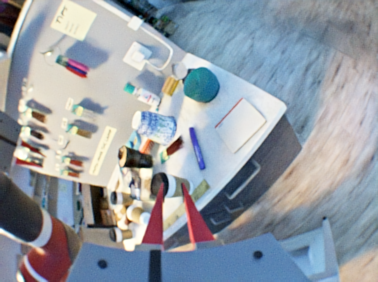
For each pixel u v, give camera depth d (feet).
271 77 4.152
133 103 2.046
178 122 1.694
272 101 1.061
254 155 1.347
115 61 1.613
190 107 1.641
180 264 0.196
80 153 1.894
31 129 1.222
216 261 0.207
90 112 1.653
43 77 1.115
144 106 2.167
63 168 1.784
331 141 2.606
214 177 1.176
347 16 2.673
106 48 1.465
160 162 1.688
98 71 1.548
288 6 4.352
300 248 1.718
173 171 1.502
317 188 2.493
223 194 1.508
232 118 1.210
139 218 1.381
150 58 1.845
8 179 0.283
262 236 0.267
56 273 0.332
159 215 0.407
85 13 1.090
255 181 1.907
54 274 0.313
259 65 4.555
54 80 1.233
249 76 4.690
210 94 1.351
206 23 7.642
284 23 4.309
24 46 0.773
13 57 0.714
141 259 0.192
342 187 2.105
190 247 3.909
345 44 2.715
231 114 1.229
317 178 2.575
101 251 0.180
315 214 2.286
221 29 6.522
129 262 0.177
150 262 0.187
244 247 0.241
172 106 1.874
